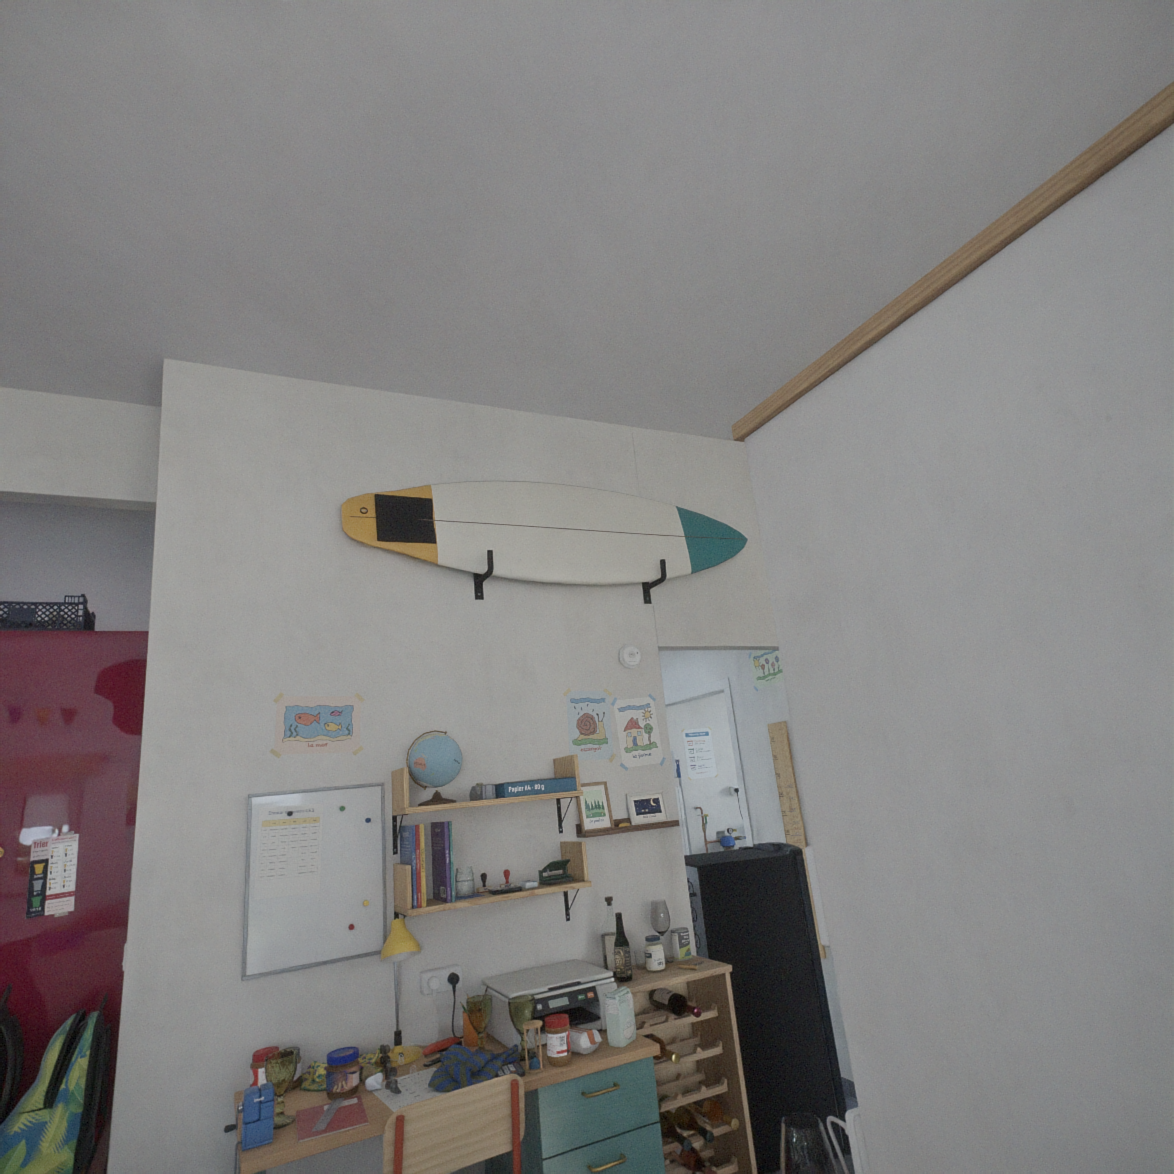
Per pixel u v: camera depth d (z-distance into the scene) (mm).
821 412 1021
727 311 3003
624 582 3460
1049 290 749
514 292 2766
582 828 3109
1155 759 654
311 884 2659
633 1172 2313
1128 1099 669
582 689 3332
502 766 3080
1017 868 759
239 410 3030
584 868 2885
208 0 1726
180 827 2553
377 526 3050
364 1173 2511
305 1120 2104
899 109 2175
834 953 973
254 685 2769
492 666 3182
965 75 2095
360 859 2747
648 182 2331
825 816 992
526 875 2999
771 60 1987
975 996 797
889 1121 892
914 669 873
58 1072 2351
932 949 844
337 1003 2606
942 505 847
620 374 3376
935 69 2067
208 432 2954
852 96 2117
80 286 2550
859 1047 933
